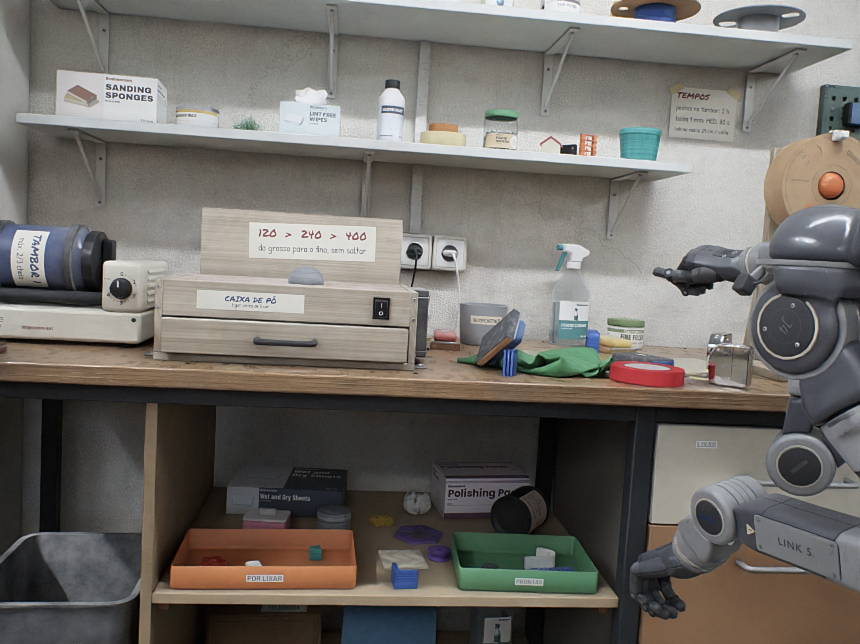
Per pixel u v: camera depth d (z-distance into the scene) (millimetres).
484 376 1247
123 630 1255
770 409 1247
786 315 731
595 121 1879
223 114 1786
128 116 1601
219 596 1224
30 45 1730
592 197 1895
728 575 1297
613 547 1436
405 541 1490
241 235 1505
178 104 1774
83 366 1129
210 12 1686
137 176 1778
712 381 1305
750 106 1910
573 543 1463
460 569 1288
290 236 1514
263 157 1804
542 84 1854
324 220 1519
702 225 1930
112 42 1748
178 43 1763
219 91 1781
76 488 1824
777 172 1511
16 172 1689
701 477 1277
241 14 1687
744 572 1300
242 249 1507
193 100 1777
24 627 1222
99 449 1822
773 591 1308
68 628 1232
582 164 1663
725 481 880
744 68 1883
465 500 1641
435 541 1493
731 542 893
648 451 1269
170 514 1321
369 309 1245
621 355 1429
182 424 1382
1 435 1681
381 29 1737
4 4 1591
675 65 1888
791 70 1876
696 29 1633
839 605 1324
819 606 1320
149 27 1753
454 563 1371
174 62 1765
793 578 1310
